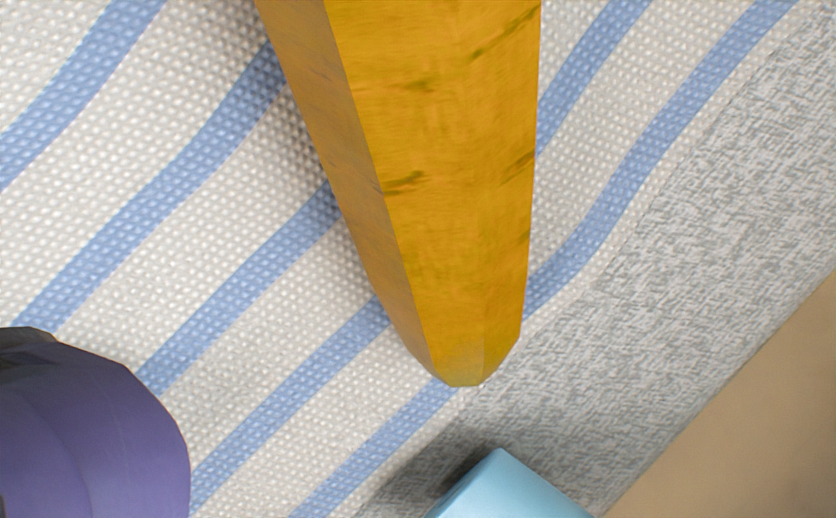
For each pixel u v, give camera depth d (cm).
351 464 29.6
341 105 21.3
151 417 7.6
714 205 28.7
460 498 29.0
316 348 27.5
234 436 28.2
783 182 28.9
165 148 23.7
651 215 28.3
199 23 22.7
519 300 25.7
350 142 21.9
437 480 30.9
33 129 22.8
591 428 31.5
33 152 23.1
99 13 22.0
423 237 23.3
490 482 29.2
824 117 28.2
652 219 28.3
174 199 24.4
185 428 27.7
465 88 21.0
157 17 22.4
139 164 23.7
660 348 30.6
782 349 38.7
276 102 23.9
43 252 24.3
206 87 23.3
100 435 7.3
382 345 27.9
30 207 23.7
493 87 21.3
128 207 24.3
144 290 25.4
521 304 25.8
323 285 26.6
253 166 24.5
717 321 30.7
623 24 25.3
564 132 26.2
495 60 21.0
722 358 31.5
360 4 19.6
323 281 26.5
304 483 29.5
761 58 26.7
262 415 28.1
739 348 31.4
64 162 23.3
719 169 28.1
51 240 24.2
